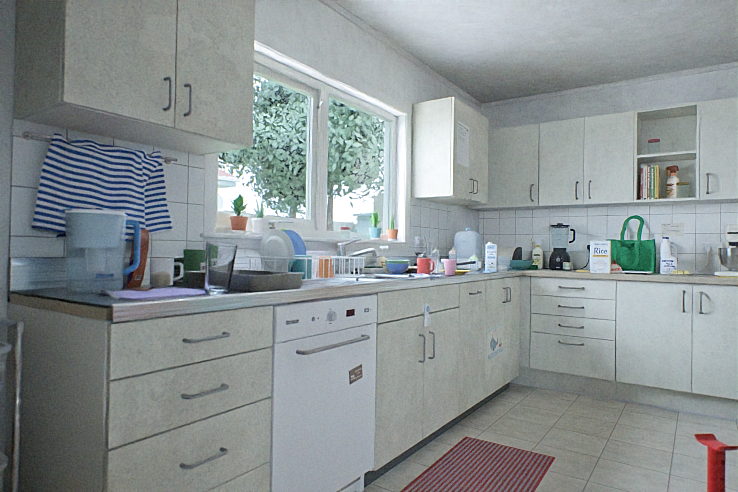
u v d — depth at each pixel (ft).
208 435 4.408
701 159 10.886
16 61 4.775
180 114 5.143
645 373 10.684
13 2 4.808
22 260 4.827
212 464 4.446
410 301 7.473
